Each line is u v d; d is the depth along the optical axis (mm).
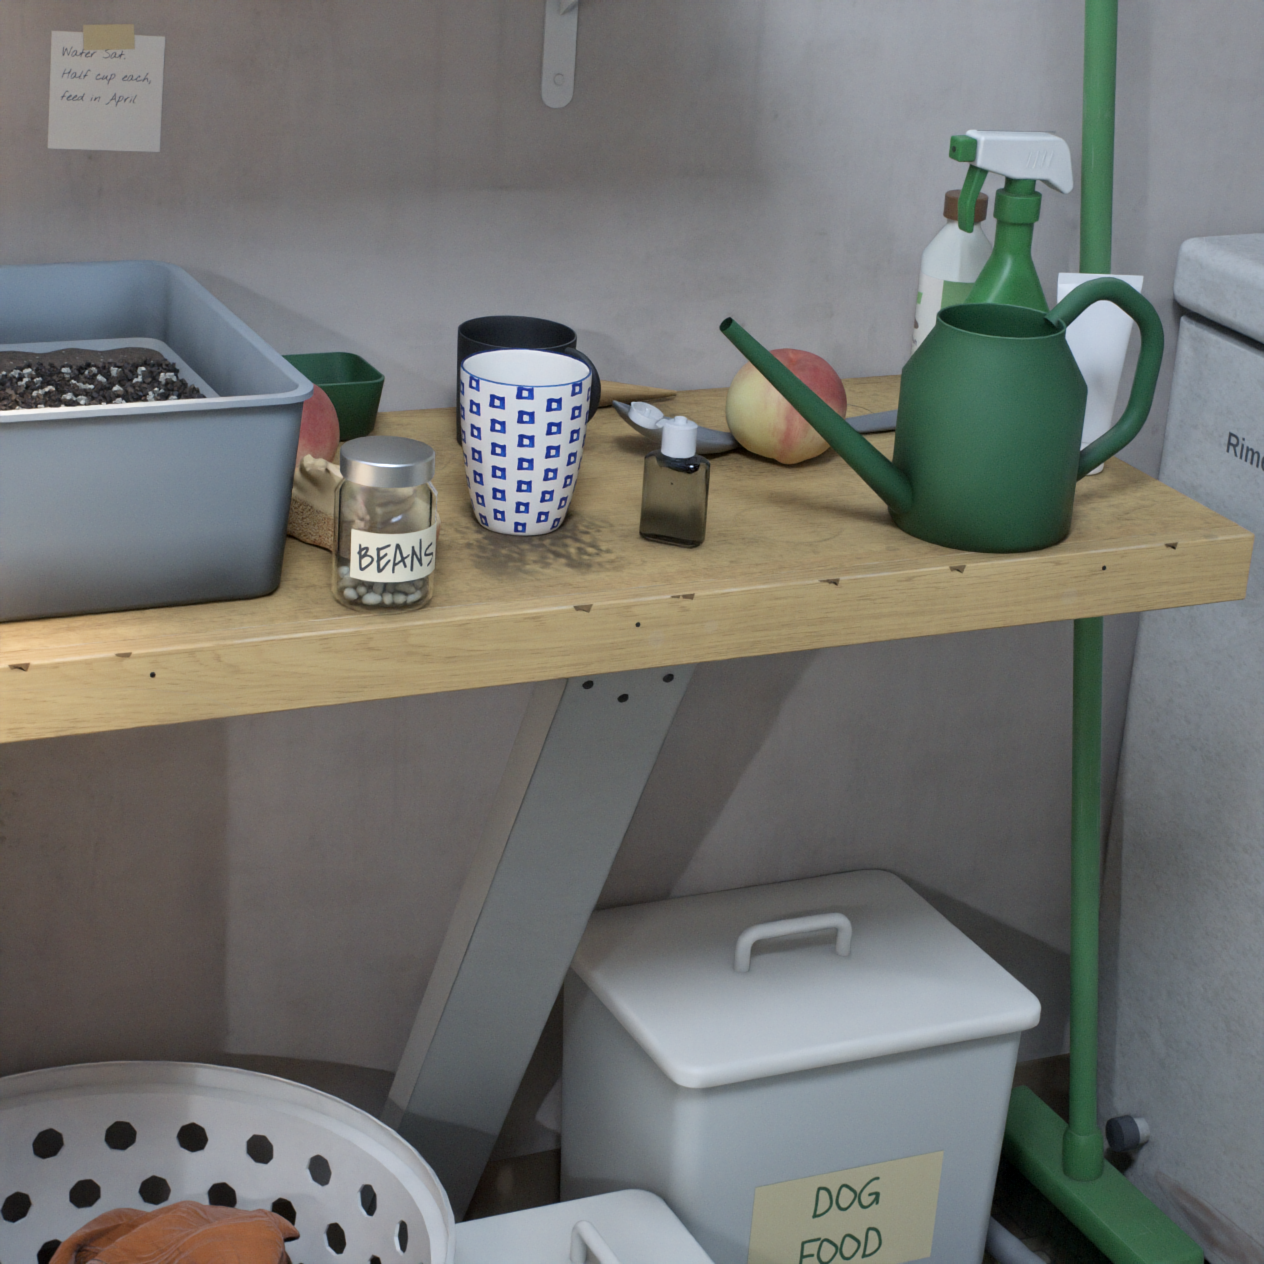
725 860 2419
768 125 2196
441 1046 2160
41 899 2164
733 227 2213
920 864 2510
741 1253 2235
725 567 1879
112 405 1676
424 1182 2107
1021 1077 2642
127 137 1990
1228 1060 2424
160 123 1996
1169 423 2413
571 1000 2336
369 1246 2144
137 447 1693
